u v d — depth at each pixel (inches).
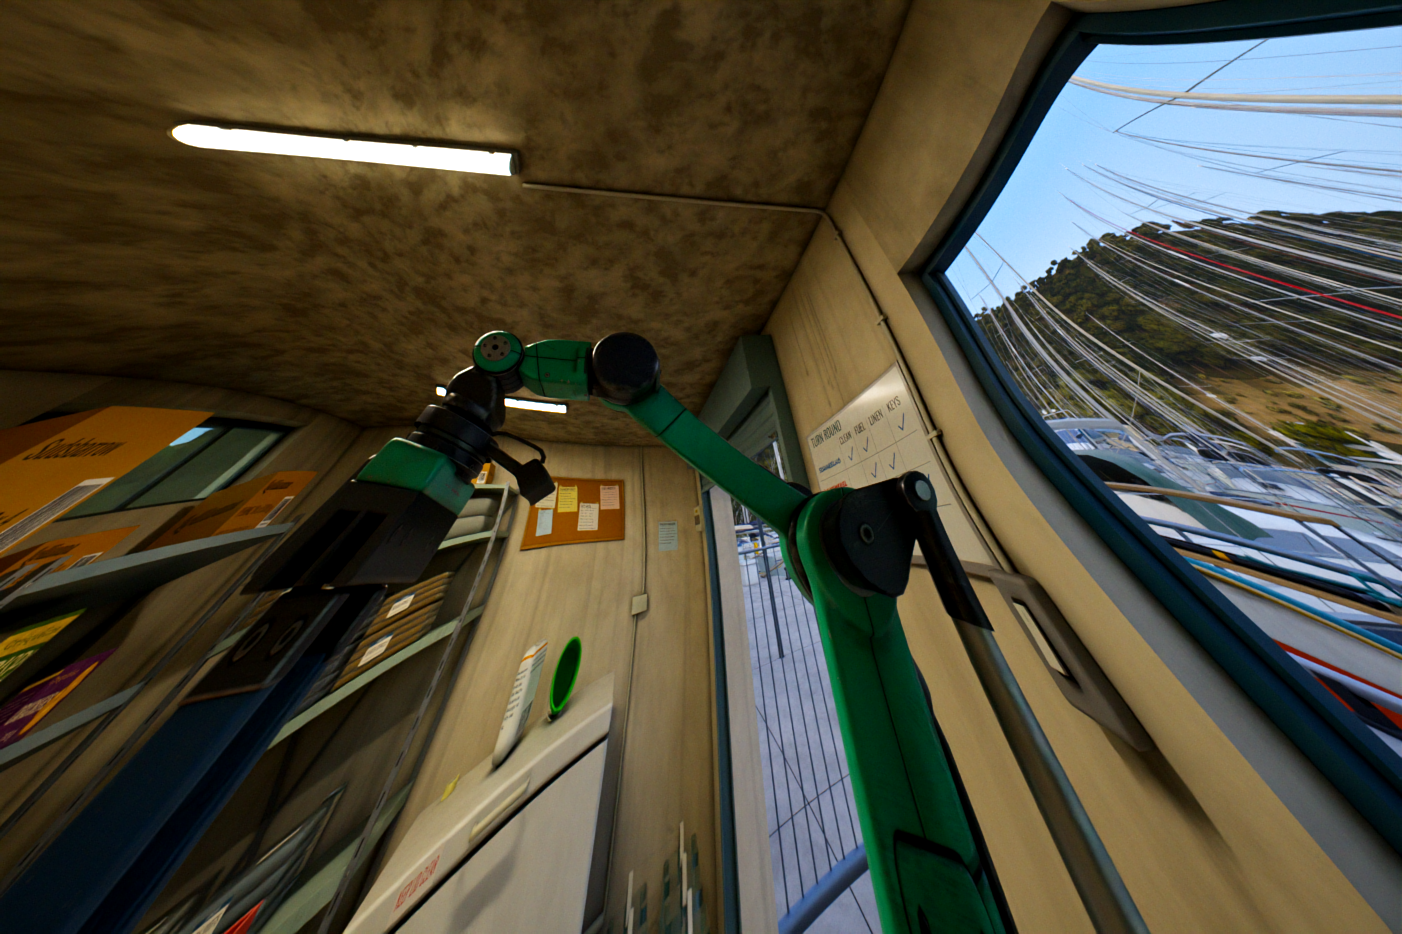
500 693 84.80
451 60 40.71
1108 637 20.50
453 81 42.49
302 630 4.61
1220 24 19.48
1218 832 19.32
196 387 78.01
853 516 6.22
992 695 4.85
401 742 81.86
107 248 50.44
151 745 4.33
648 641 91.76
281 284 60.32
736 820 70.34
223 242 52.06
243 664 4.51
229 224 49.92
